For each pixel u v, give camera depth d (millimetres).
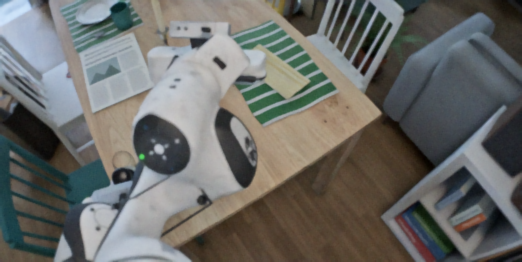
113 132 963
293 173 887
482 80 1058
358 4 2085
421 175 1659
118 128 971
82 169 1214
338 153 1222
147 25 1226
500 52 1060
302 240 1498
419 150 1743
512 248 822
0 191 734
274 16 1239
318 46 1556
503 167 844
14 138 1481
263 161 908
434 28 2332
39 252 760
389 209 1519
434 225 1292
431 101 1357
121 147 935
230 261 1450
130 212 346
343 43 2205
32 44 2292
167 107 321
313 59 1113
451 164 956
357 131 958
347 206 1583
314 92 1033
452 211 1153
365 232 1506
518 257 804
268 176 883
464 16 2450
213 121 372
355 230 1514
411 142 1773
